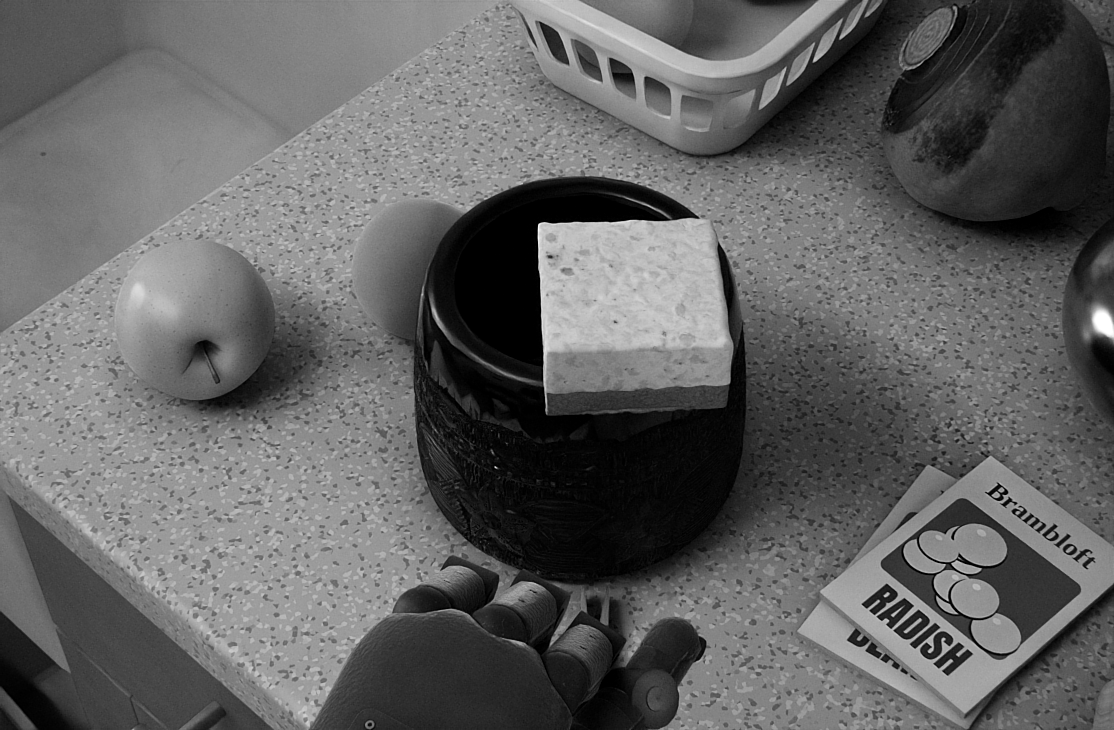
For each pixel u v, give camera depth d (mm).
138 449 916
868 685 818
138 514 889
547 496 806
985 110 925
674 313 745
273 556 871
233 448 915
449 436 818
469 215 838
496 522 830
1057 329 956
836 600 838
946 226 1007
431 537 876
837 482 893
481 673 557
